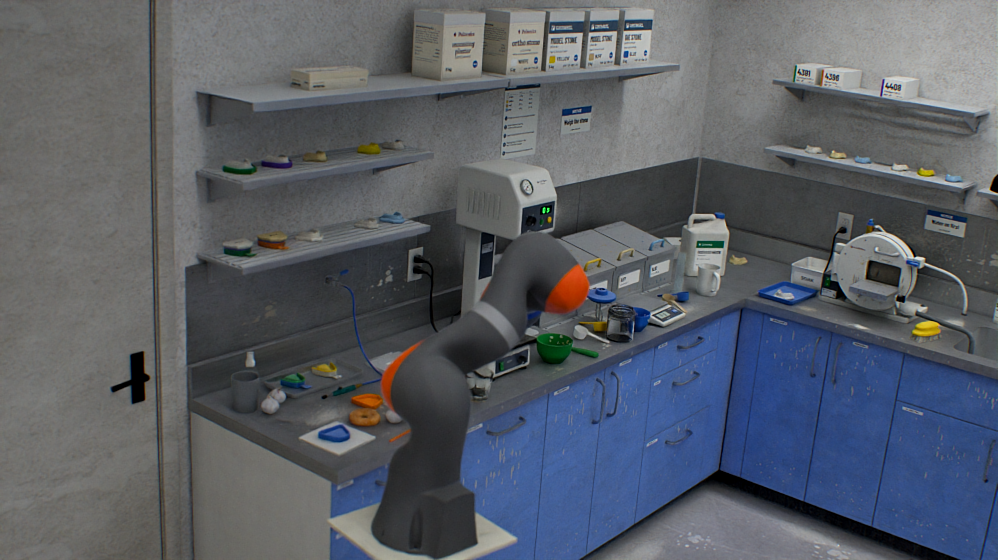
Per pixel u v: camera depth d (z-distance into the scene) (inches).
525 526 150.70
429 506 104.37
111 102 115.47
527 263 107.53
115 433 125.75
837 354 176.31
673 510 189.23
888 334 172.60
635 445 169.34
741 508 191.48
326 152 138.69
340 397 135.64
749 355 187.64
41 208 112.13
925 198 189.10
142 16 115.81
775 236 207.62
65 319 117.33
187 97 122.56
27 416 116.40
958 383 166.42
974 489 167.81
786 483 187.79
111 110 115.70
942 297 189.43
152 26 116.95
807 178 201.72
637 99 193.01
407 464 104.05
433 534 104.24
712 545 179.08
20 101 107.58
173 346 128.52
